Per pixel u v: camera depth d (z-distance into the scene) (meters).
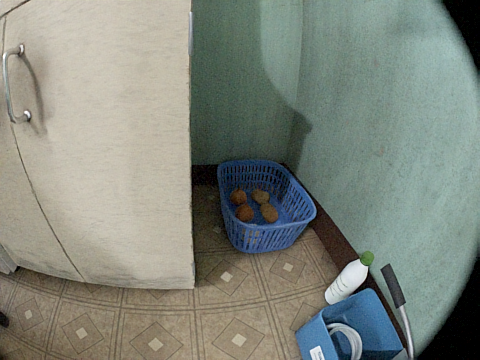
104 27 0.169
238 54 0.705
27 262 0.347
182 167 0.261
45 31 0.153
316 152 0.686
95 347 0.290
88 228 0.298
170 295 0.467
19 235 0.299
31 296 0.350
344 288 0.368
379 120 0.380
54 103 0.199
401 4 0.193
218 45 0.682
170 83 0.211
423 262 0.213
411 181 0.286
